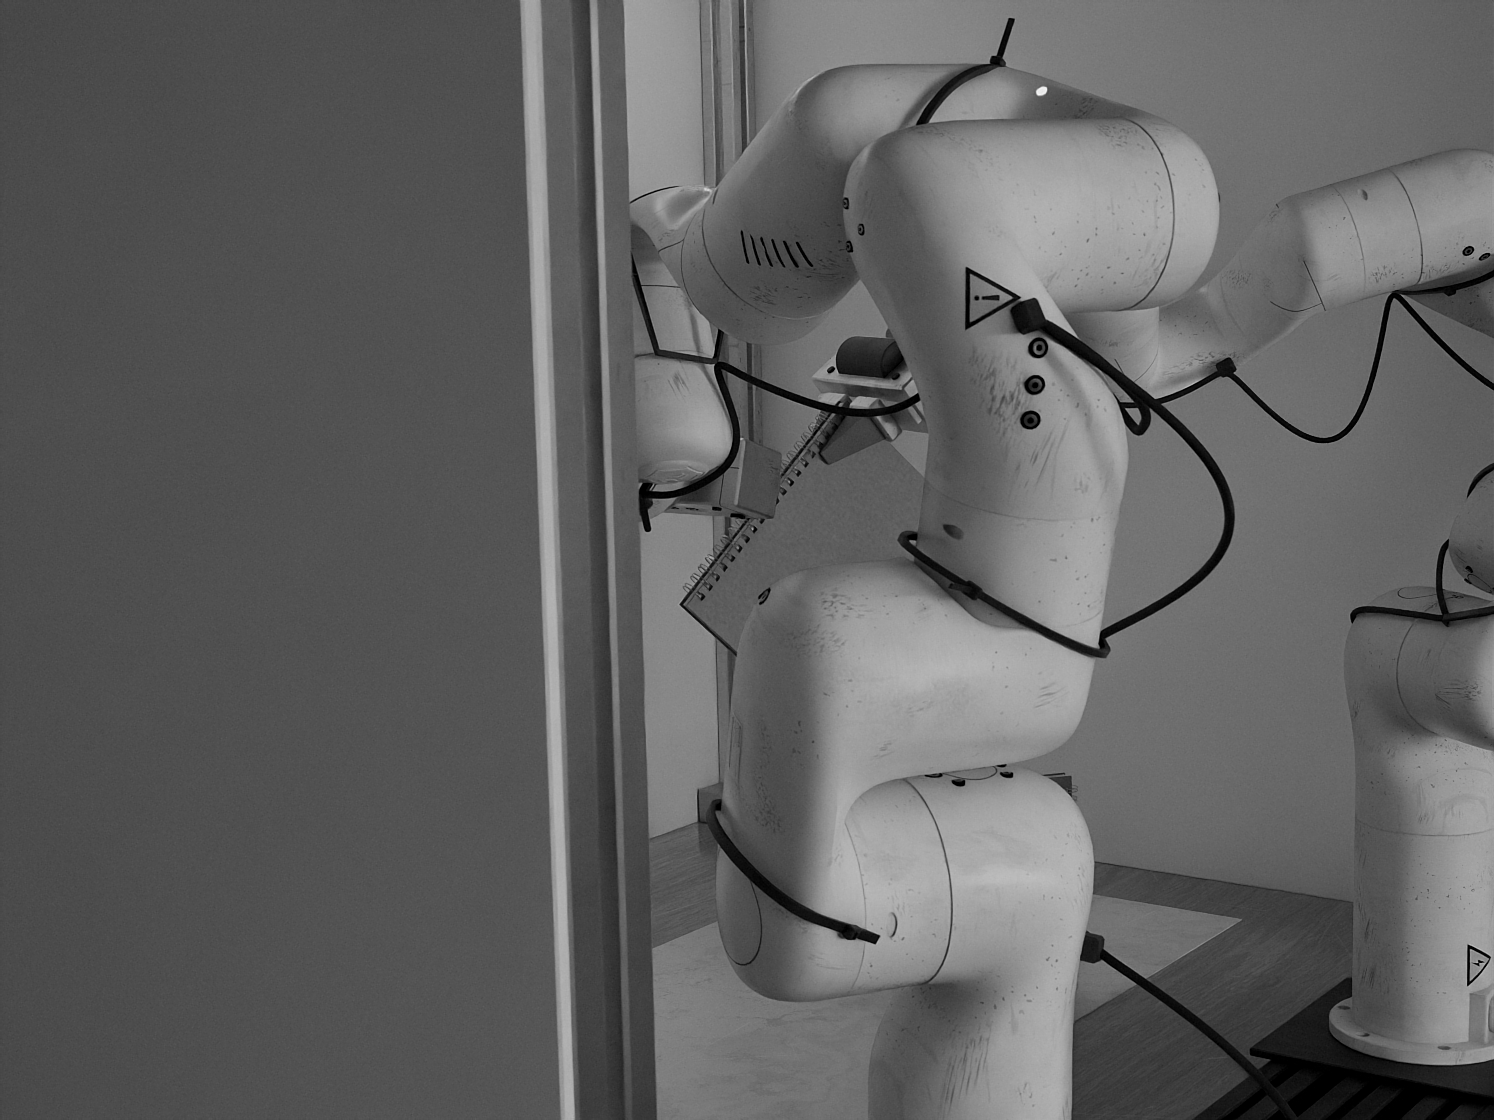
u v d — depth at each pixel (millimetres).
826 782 918
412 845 690
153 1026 779
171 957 768
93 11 729
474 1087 688
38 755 798
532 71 626
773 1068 1646
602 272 657
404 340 665
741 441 1368
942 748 937
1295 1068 1531
